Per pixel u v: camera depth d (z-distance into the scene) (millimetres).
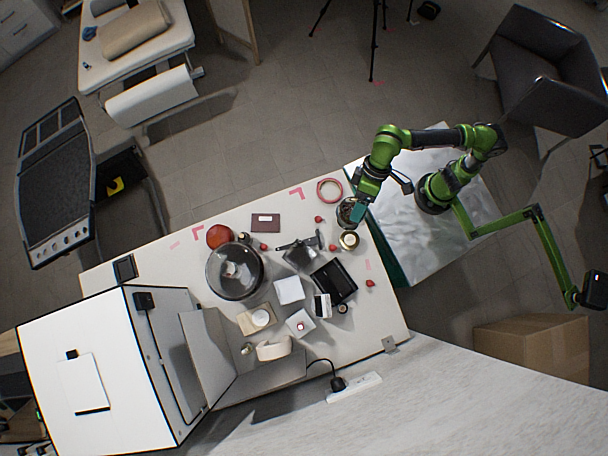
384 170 652
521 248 1719
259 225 1012
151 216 1835
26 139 1181
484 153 648
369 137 1872
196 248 1015
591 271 516
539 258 1702
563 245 1708
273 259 1000
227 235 958
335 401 701
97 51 1279
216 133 1912
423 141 594
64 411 553
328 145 1870
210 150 1893
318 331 958
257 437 628
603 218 1723
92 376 562
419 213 1157
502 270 1703
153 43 1259
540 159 1818
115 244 1815
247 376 868
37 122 1168
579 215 1737
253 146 1886
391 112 1899
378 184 661
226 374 831
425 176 1134
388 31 2028
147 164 1897
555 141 1840
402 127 1878
